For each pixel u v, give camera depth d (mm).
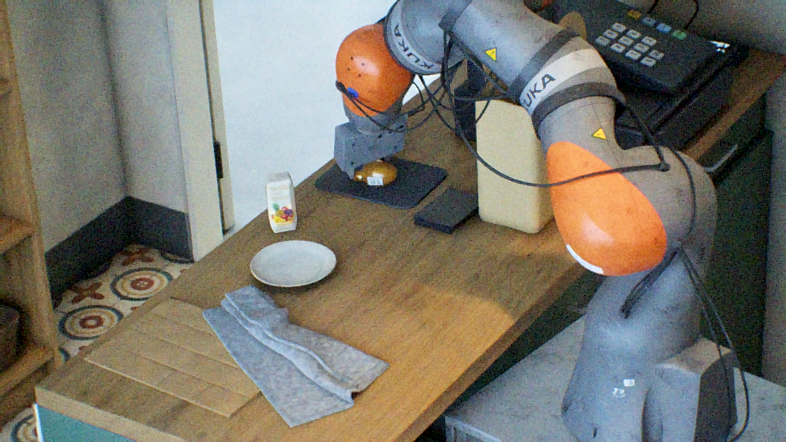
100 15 5053
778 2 4024
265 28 6503
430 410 3099
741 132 4058
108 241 5294
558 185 2955
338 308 3338
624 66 3735
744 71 4008
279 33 6465
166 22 4957
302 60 6287
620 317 3026
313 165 5702
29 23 4837
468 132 3805
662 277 3015
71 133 5063
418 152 3785
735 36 4112
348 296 3368
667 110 3664
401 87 3434
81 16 4992
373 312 3322
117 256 5326
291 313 3332
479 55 3068
